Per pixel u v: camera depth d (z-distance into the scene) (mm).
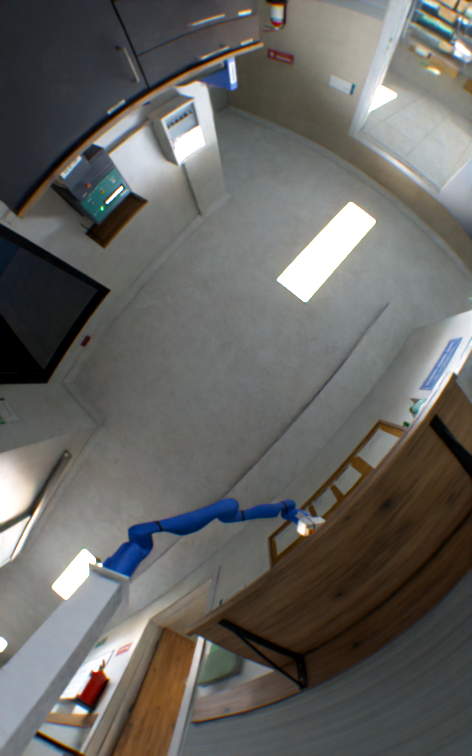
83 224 1308
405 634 421
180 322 2304
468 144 1984
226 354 2277
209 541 2192
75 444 2112
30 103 304
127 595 605
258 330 2252
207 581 1803
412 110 2055
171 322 2310
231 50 509
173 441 2329
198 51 457
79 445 2212
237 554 1819
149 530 894
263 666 673
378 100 2088
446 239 1960
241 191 2234
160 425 2336
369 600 584
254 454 2275
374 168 1902
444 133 2025
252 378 2264
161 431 2336
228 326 2271
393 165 1697
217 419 2294
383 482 580
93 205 1071
